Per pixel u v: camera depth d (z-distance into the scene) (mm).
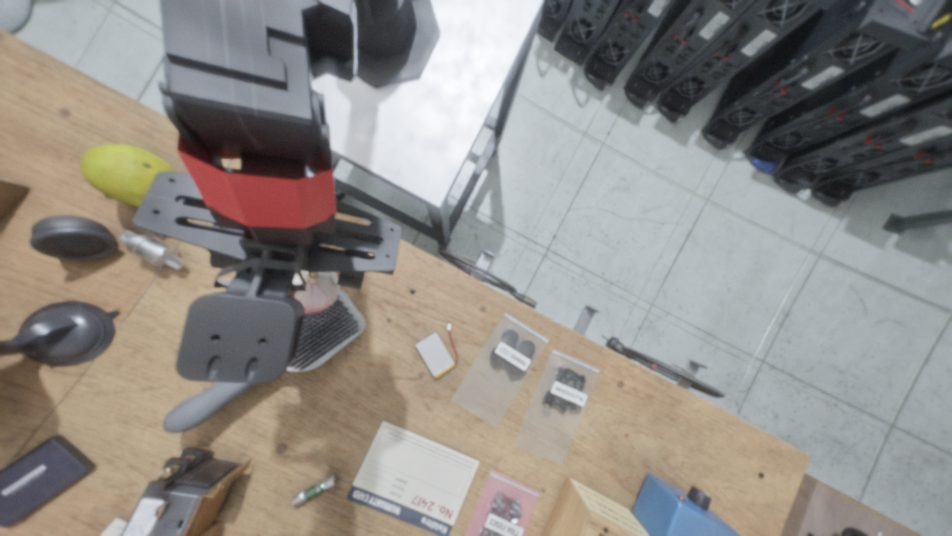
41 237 426
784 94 1262
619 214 1445
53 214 474
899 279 1542
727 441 553
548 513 525
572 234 1424
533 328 528
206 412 442
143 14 1294
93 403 474
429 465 507
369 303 505
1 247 470
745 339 1484
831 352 1514
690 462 547
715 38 1172
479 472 517
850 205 1531
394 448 503
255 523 488
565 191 1424
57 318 457
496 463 519
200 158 168
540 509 524
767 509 556
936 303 1551
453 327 516
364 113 630
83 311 469
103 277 477
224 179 161
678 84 1401
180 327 483
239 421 488
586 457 532
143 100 1287
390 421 506
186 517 417
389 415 506
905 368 1536
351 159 627
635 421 541
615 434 537
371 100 632
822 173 1458
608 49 1351
